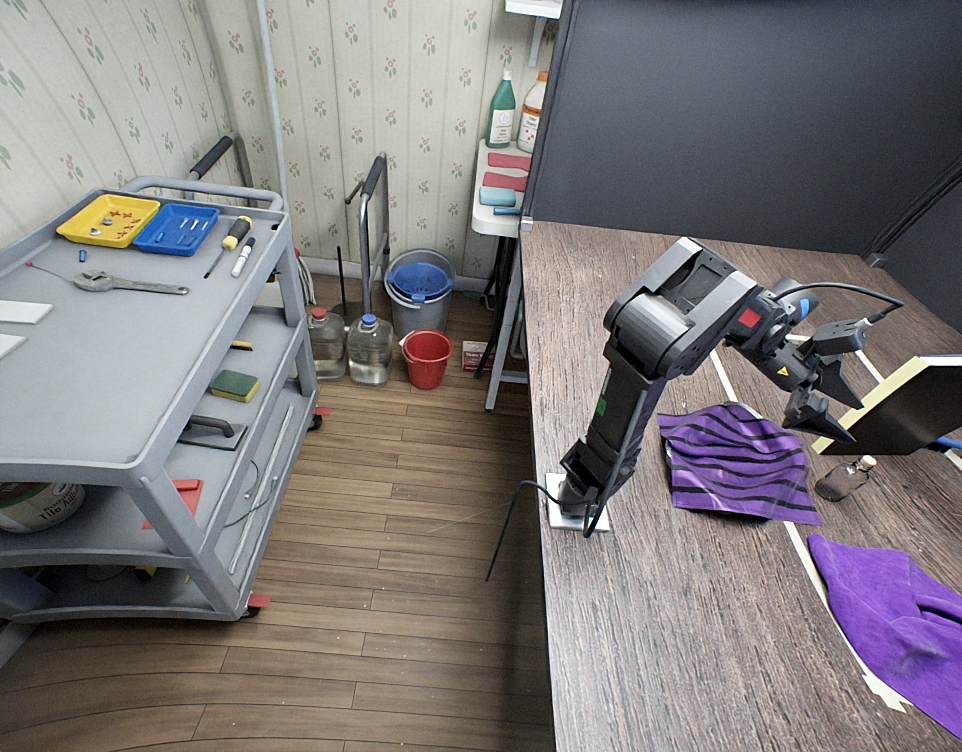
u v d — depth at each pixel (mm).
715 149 1226
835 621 707
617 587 702
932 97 1166
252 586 1408
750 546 767
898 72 1128
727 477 832
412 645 1348
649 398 557
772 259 1368
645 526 771
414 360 1827
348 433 1792
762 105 1155
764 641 675
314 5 1652
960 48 1117
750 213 1344
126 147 1385
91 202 1207
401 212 2162
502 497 1681
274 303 1857
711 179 1280
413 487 1671
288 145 1981
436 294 1939
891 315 1236
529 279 1186
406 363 2060
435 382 1947
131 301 1013
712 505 773
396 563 1494
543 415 901
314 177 2070
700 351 493
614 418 598
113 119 1337
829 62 1104
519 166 1743
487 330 2256
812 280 1315
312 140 1962
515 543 1576
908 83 1143
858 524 817
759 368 729
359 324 1795
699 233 1391
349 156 1999
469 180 2043
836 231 1377
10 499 922
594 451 675
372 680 1284
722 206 1332
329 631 1350
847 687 657
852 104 1160
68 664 1270
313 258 2344
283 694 1246
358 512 1591
